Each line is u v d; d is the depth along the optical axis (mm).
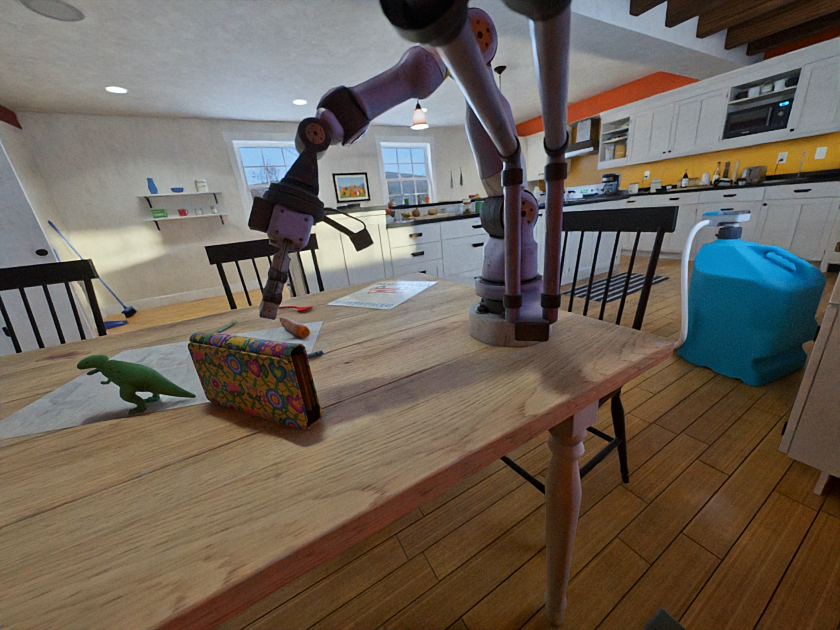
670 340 482
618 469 1151
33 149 3567
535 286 495
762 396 1458
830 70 2995
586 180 5655
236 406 400
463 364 470
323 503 264
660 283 3288
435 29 119
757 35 2881
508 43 3002
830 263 3095
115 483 307
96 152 3817
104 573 225
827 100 3049
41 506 288
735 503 990
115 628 193
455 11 116
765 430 1262
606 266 3773
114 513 274
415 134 5761
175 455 338
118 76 2905
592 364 436
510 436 328
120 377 408
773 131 3386
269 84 3381
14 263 2522
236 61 2845
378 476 285
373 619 794
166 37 2398
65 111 3560
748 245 1590
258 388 363
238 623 812
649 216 884
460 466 299
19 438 395
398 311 748
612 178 4751
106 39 2352
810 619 718
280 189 347
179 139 4165
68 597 212
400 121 5262
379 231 2247
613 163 4866
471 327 555
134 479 310
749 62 3415
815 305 1482
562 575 681
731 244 1619
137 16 2139
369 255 2258
